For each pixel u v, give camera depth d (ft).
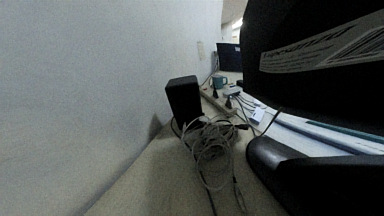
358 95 0.362
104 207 0.684
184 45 1.703
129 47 0.750
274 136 0.860
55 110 0.551
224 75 2.920
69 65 0.558
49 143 0.570
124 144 0.823
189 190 0.604
